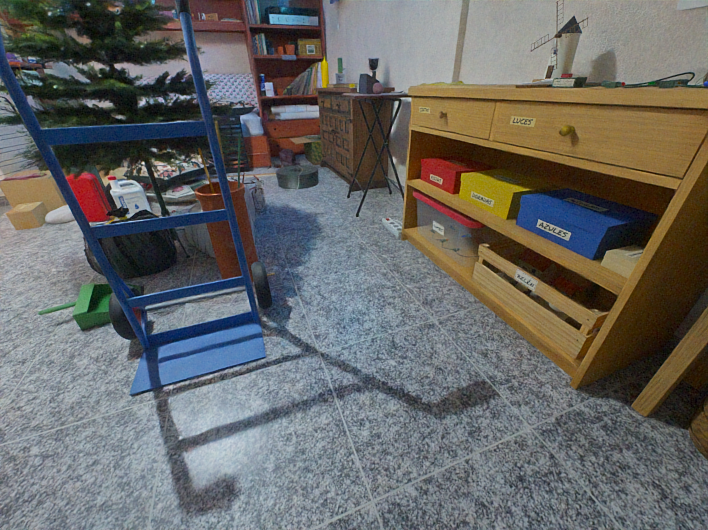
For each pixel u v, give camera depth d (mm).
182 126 795
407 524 629
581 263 831
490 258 1149
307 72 3642
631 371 950
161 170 2174
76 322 1131
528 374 947
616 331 791
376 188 2656
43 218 2083
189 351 1042
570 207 910
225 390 914
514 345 1052
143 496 680
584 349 887
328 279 1428
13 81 648
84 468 732
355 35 2753
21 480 711
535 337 998
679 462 722
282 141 3795
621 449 750
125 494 683
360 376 951
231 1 3341
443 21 1620
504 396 882
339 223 2002
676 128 583
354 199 2416
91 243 840
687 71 839
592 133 721
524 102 870
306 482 699
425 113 1320
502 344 1057
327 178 2972
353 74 2963
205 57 3502
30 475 720
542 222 963
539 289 970
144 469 728
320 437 788
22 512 657
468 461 732
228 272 1345
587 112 722
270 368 983
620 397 873
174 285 1404
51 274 1505
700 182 579
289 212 2191
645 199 969
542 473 707
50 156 726
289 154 3447
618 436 778
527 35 1248
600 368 885
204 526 631
